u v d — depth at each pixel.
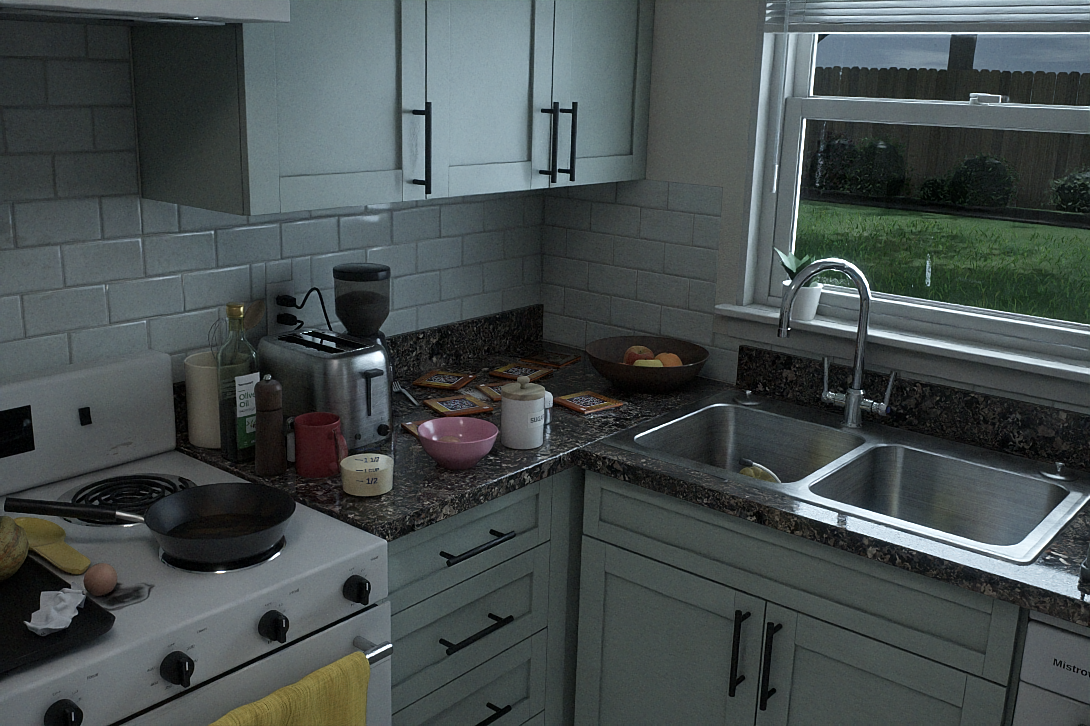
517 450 2.069
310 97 1.823
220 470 1.941
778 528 1.832
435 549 1.878
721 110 2.458
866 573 1.779
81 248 1.896
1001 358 2.109
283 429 1.904
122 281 1.970
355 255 2.384
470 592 1.963
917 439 2.196
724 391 2.486
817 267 2.131
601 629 2.171
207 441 2.019
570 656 2.279
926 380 2.262
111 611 1.433
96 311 1.940
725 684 2.005
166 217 2.012
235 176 1.770
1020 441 2.143
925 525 2.149
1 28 1.725
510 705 2.140
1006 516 2.045
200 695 1.444
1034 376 2.110
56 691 1.285
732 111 2.441
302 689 1.501
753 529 1.897
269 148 1.769
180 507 1.678
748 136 2.427
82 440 1.879
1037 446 2.124
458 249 2.633
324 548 1.639
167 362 1.979
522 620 2.104
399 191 2.007
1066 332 2.098
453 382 2.471
